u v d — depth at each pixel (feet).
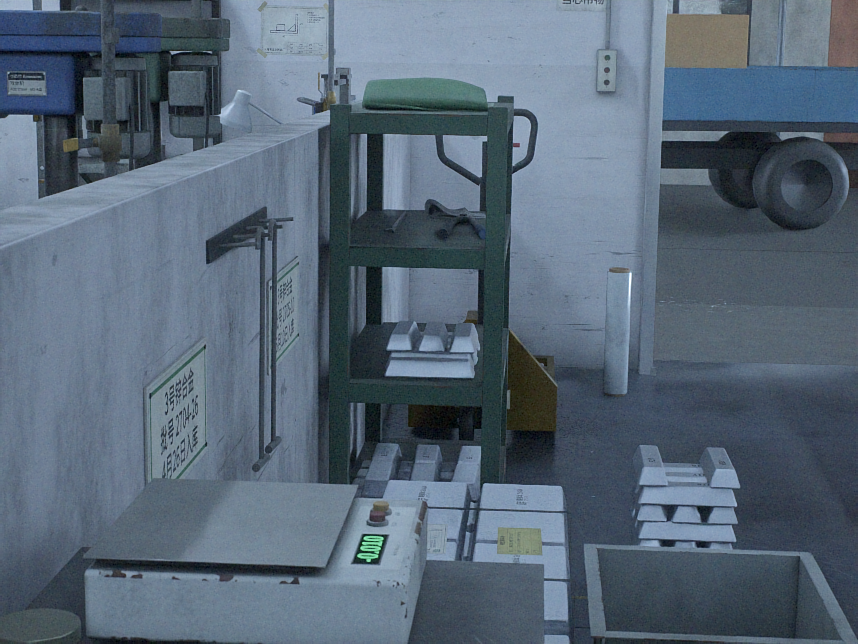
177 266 7.910
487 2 21.600
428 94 13.201
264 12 21.846
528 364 18.149
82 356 6.286
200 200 8.408
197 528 5.247
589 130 21.807
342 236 12.926
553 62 21.678
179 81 11.593
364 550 5.173
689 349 23.940
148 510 5.439
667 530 12.336
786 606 10.412
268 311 10.562
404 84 13.252
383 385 13.128
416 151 22.038
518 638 5.134
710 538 12.301
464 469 13.892
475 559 10.996
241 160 9.537
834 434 18.791
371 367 13.786
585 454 17.712
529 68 21.717
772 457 17.696
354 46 21.841
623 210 21.970
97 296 6.479
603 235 22.053
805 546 14.551
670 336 24.991
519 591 5.575
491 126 12.675
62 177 9.764
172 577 4.936
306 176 12.226
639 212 21.958
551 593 10.336
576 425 19.056
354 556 5.115
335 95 18.455
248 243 8.807
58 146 9.727
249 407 10.027
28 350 5.613
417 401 13.128
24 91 9.551
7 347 5.388
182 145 22.269
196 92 11.598
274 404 9.837
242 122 16.975
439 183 22.094
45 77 9.527
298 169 11.809
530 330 22.372
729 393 20.936
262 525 5.289
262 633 4.944
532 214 22.074
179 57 11.718
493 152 12.711
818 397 20.771
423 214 15.398
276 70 21.981
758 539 14.738
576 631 12.361
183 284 8.055
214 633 4.956
